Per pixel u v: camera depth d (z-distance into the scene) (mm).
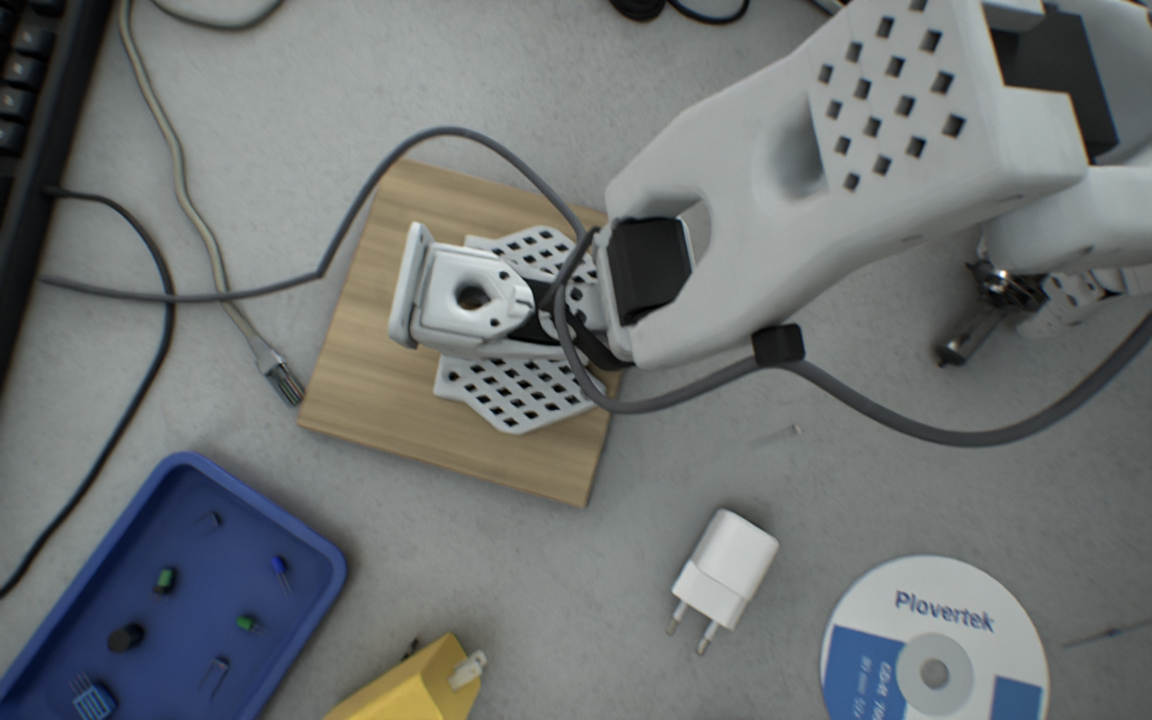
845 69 132
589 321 270
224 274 363
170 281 360
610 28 390
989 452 356
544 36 389
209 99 379
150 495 328
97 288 356
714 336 182
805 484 352
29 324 357
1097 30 146
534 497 348
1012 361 364
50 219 363
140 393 349
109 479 345
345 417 338
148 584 335
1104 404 361
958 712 334
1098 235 124
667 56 388
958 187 113
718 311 178
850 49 131
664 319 203
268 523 341
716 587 321
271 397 353
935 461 355
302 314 361
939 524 350
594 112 382
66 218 366
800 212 147
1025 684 337
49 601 336
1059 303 287
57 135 359
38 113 352
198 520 338
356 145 376
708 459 353
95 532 341
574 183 375
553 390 326
